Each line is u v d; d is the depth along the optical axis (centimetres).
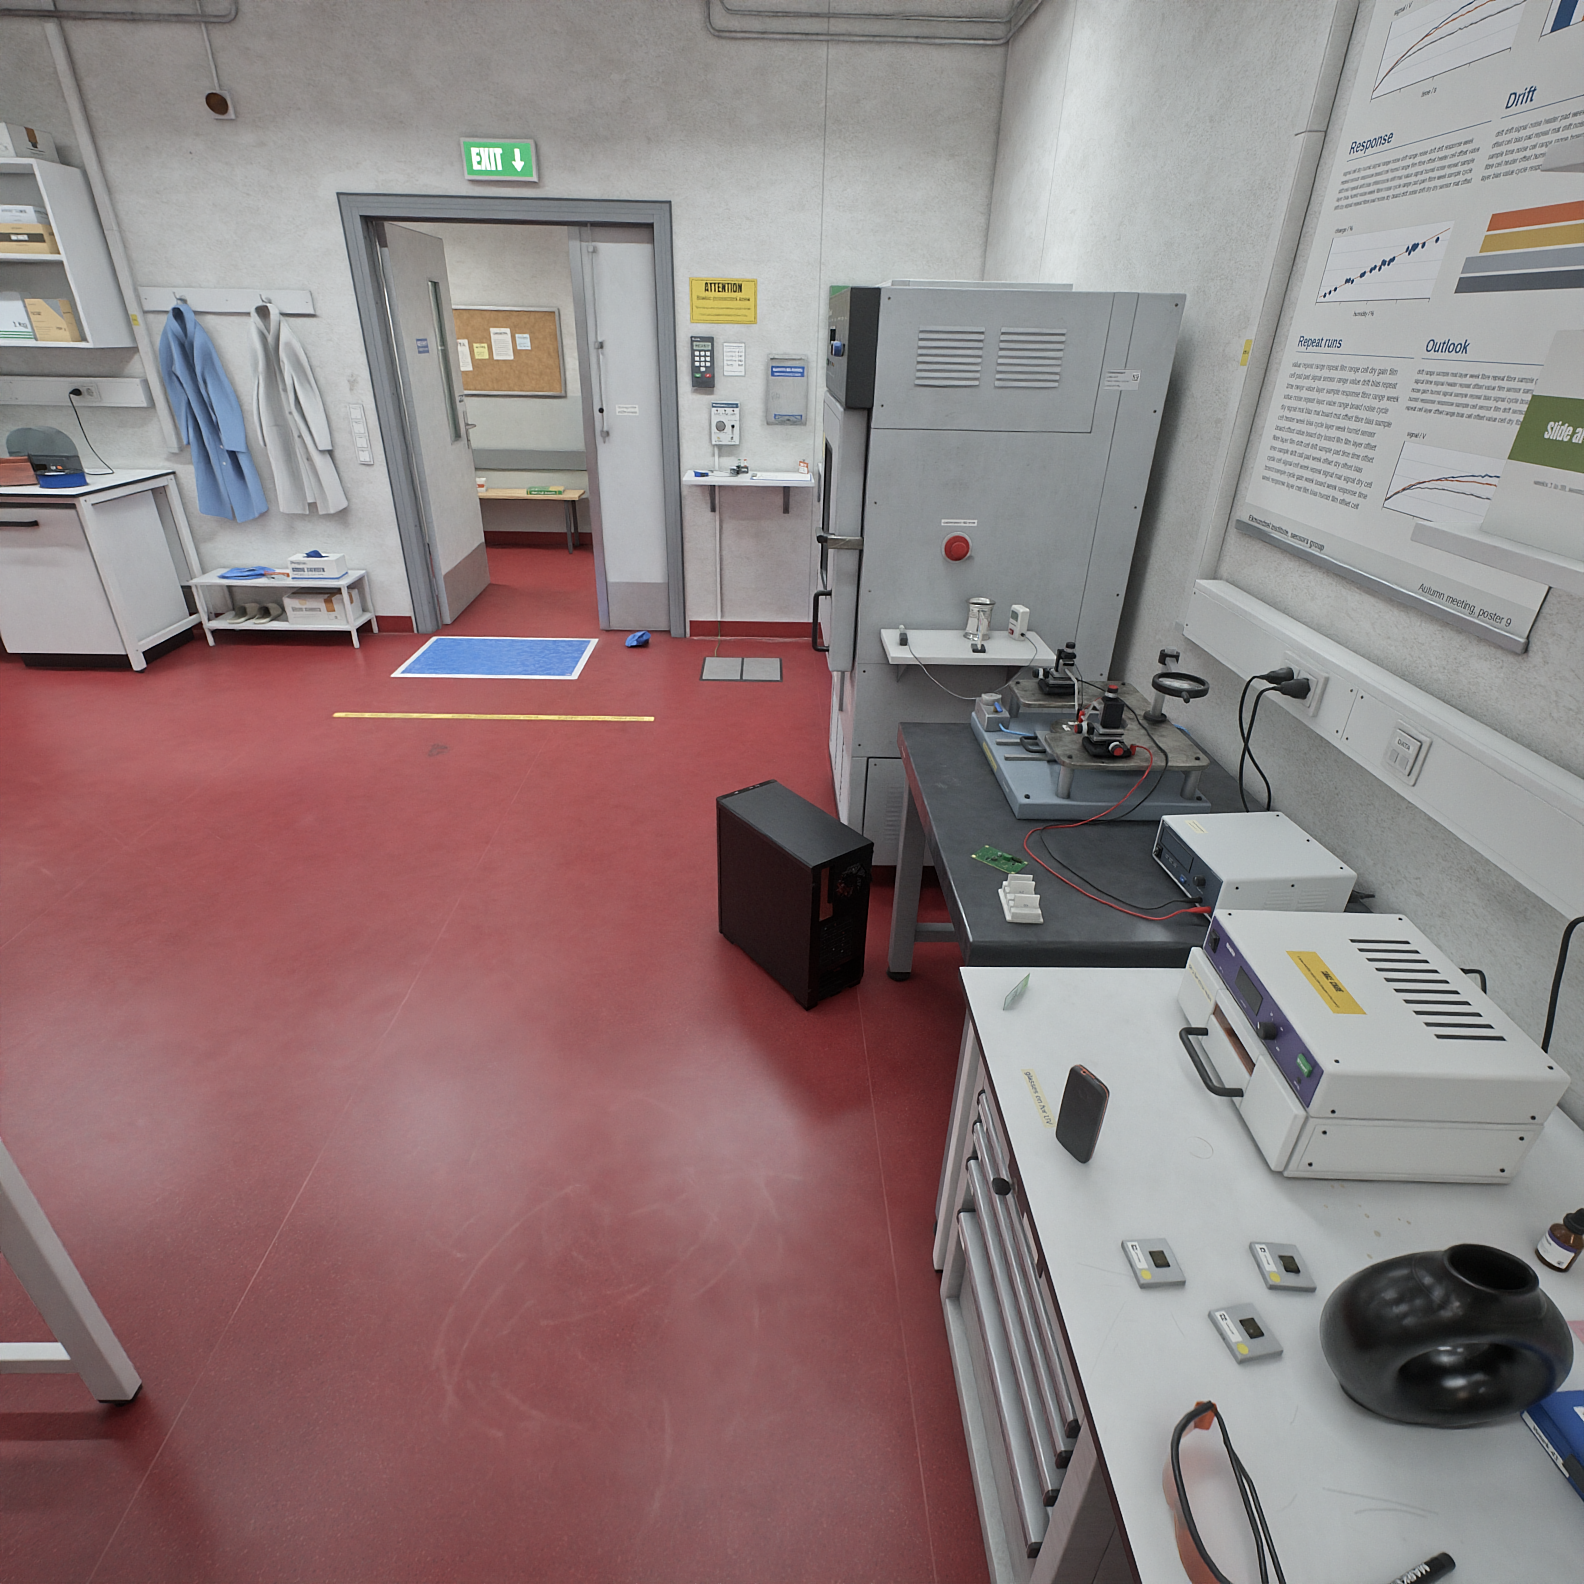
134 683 439.1
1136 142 254.9
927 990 246.3
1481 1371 79.5
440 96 400.2
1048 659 227.3
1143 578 246.9
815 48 394.1
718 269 434.0
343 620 488.3
